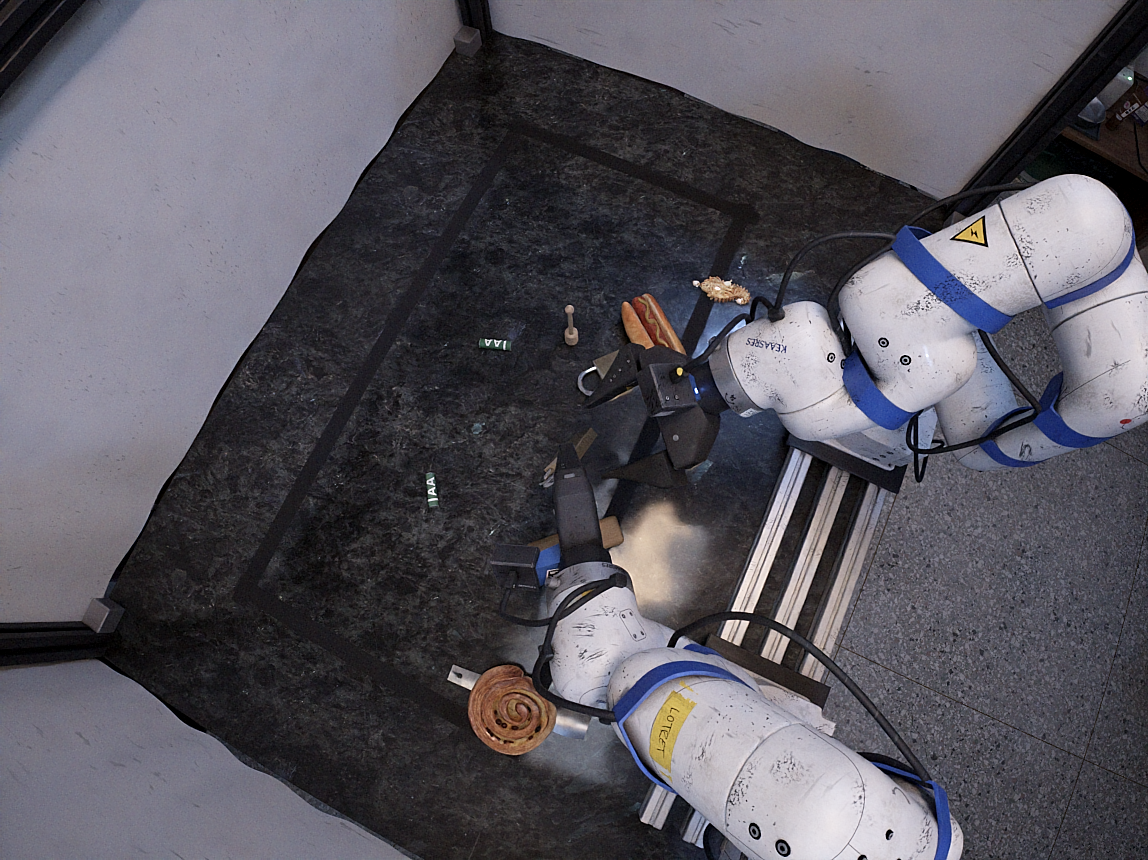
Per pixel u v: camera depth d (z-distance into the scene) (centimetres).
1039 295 37.7
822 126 98.0
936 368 42.7
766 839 27.1
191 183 68.6
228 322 85.5
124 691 74.3
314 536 84.5
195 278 75.5
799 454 84.8
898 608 160.0
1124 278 38.3
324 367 91.4
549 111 104.6
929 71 80.1
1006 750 149.1
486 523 85.2
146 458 80.1
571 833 74.2
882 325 43.3
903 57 80.5
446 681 79.4
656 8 91.9
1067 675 154.2
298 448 88.0
